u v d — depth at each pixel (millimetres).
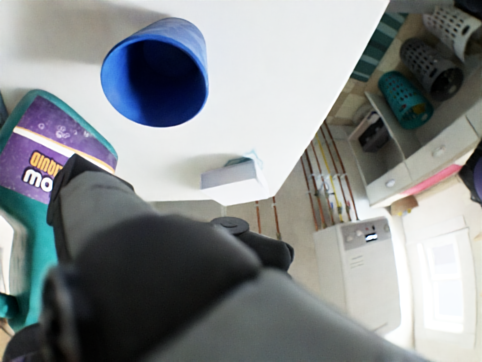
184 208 1050
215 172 286
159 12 72
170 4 69
